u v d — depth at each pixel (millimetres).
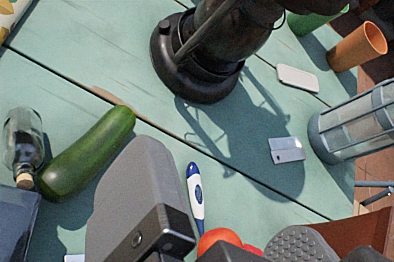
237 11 417
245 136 559
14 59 411
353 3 2486
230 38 434
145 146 125
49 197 341
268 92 622
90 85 451
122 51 494
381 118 518
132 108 472
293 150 601
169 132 490
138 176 112
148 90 495
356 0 2489
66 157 359
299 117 643
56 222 377
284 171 578
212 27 390
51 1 462
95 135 390
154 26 539
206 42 455
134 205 105
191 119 516
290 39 711
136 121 469
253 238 502
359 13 2541
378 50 713
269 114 604
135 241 91
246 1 405
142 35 521
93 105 445
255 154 557
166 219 89
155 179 105
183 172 480
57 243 370
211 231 434
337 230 441
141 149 126
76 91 439
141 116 475
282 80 653
